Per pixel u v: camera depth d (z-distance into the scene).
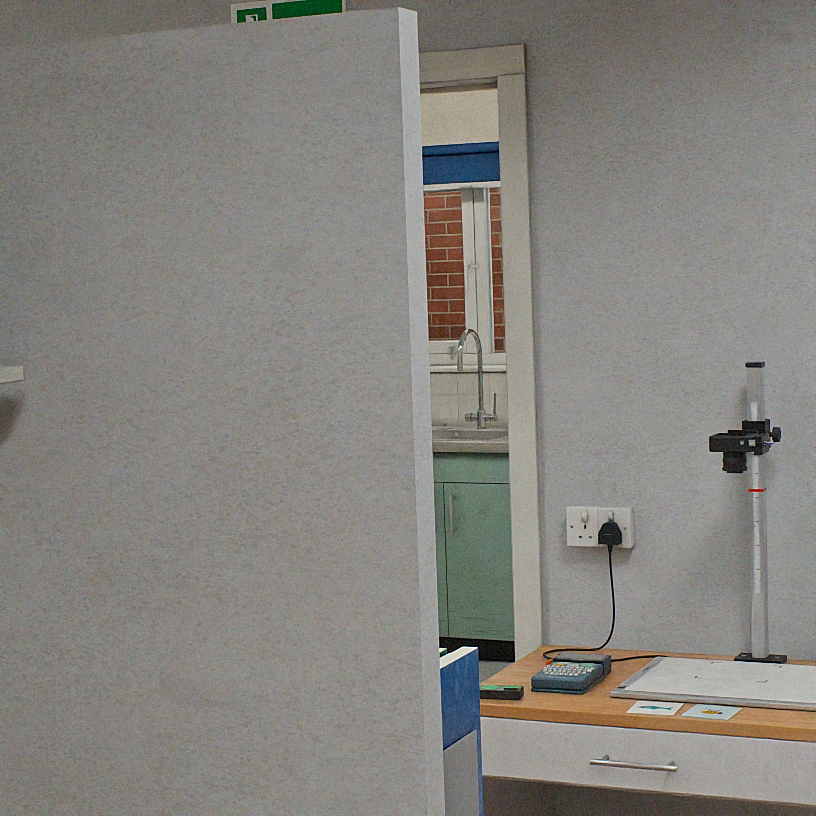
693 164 3.798
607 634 3.976
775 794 3.284
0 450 2.266
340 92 2.024
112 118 2.152
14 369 2.174
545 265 3.956
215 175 2.101
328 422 2.070
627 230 3.871
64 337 2.210
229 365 2.117
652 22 3.805
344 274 2.043
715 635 3.874
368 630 2.073
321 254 2.053
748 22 3.721
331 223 2.044
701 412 3.841
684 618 3.899
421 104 7.885
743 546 3.830
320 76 2.033
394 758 2.075
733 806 3.866
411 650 2.053
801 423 3.754
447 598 7.398
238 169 2.087
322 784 2.118
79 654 2.245
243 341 2.106
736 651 3.858
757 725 3.286
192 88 2.103
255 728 2.149
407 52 2.008
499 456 7.238
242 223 2.092
